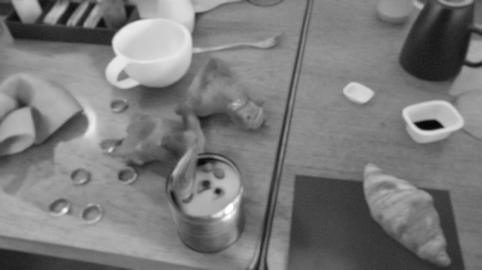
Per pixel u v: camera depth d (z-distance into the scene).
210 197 0.454
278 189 0.534
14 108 0.597
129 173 0.560
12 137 0.590
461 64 0.637
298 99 0.637
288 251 0.480
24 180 0.560
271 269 0.468
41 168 0.571
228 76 0.678
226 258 0.478
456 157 0.557
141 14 0.793
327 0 0.805
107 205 0.529
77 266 0.790
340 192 0.528
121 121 0.622
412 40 0.636
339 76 0.667
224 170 0.476
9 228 0.515
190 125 0.533
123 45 0.655
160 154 0.520
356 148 0.572
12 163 0.579
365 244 0.483
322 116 0.613
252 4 0.807
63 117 0.602
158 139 0.518
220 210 0.443
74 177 0.559
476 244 0.480
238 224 0.475
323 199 0.522
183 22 0.721
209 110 0.596
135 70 0.610
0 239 0.511
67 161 0.577
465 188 0.526
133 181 0.551
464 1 0.590
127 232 0.504
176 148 0.498
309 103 0.631
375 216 0.487
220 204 0.448
